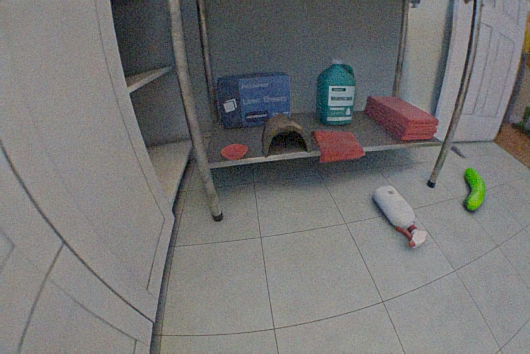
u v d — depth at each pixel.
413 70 1.033
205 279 0.584
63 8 0.160
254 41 0.870
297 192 0.885
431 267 0.557
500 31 0.726
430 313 0.443
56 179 0.196
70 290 0.186
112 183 0.339
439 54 0.972
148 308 0.374
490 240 0.588
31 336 0.101
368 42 0.923
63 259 0.189
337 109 0.832
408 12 0.819
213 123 0.995
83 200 0.253
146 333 0.336
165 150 0.993
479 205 0.691
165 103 0.936
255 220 0.770
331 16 0.832
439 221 0.703
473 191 0.739
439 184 0.883
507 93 1.021
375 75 1.040
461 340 0.357
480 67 0.896
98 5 0.237
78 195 0.242
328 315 0.489
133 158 0.428
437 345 0.369
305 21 0.839
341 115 0.851
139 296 0.354
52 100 0.185
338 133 0.757
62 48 0.184
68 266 0.195
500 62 0.867
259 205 0.832
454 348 0.347
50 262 0.165
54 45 0.167
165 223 0.563
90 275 0.235
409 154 1.110
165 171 0.839
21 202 0.135
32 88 0.145
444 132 1.170
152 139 1.032
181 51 0.427
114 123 0.353
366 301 0.507
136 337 0.299
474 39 0.460
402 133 0.754
